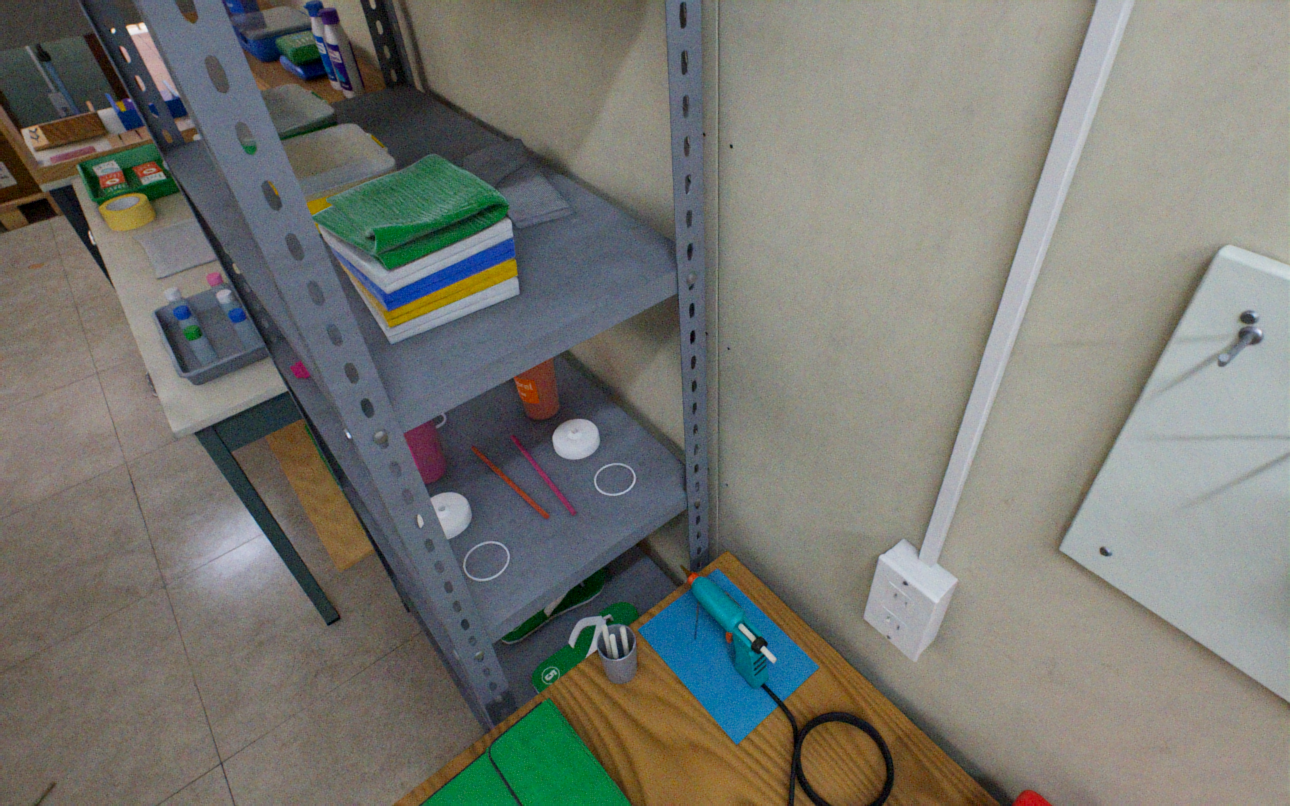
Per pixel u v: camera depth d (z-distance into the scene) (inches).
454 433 43.81
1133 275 17.71
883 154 21.90
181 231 73.99
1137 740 24.64
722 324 33.22
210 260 69.37
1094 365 19.61
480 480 40.88
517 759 31.83
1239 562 18.34
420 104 45.32
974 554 26.84
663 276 29.46
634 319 40.02
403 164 38.67
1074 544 22.24
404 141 41.01
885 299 24.54
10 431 95.82
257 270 31.11
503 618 34.27
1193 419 17.61
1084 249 18.37
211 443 54.87
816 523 34.67
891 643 34.27
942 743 34.75
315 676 68.22
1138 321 18.12
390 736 63.72
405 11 45.62
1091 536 21.60
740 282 30.64
